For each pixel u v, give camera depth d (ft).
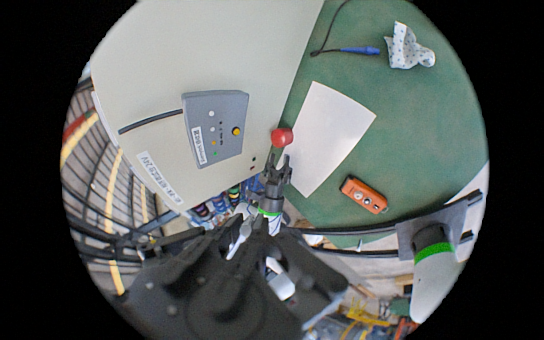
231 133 0.783
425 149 0.346
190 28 0.175
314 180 1.335
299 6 0.280
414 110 0.336
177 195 0.883
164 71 0.262
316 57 0.696
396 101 0.427
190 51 0.282
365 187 0.817
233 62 0.503
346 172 0.993
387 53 0.277
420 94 0.244
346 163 0.963
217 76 0.513
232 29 0.308
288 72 0.854
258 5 0.218
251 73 0.654
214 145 0.737
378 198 0.722
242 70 0.591
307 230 1.721
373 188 0.812
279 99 1.077
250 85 0.735
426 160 0.354
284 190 1.871
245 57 0.521
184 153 0.713
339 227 1.274
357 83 0.594
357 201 0.897
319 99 0.901
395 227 0.600
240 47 0.440
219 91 0.546
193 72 0.389
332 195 1.213
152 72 0.213
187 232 0.199
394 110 0.469
